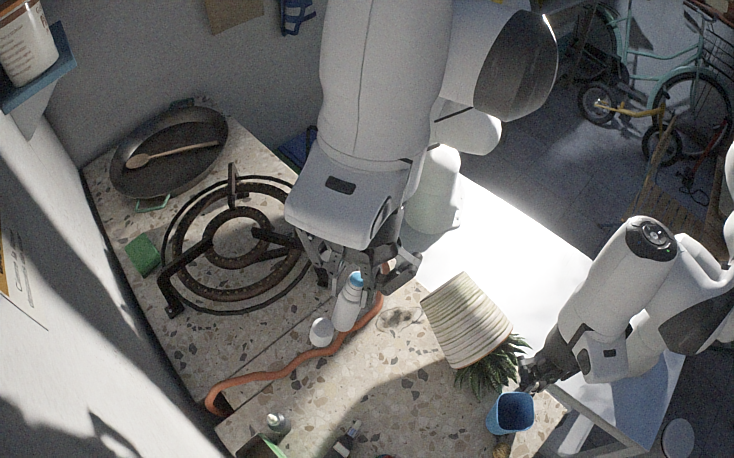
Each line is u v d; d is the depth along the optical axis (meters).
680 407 1.293
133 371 0.483
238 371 0.686
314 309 0.767
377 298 0.758
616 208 1.996
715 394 1.293
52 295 0.357
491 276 0.982
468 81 0.288
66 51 0.538
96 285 0.574
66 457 0.191
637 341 0.724
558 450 1.088
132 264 0.825
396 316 0.754
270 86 1.457
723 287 0.334
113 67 0.953
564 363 0.472
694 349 0.342
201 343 0.717
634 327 0.742
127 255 0.841
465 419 0.630
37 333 0.269
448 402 0.650
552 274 0.980
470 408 0.642
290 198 0.268
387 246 0.365
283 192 0.831
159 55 1.047
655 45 2.294
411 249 1.036
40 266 0.365
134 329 0.648
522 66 0.262
